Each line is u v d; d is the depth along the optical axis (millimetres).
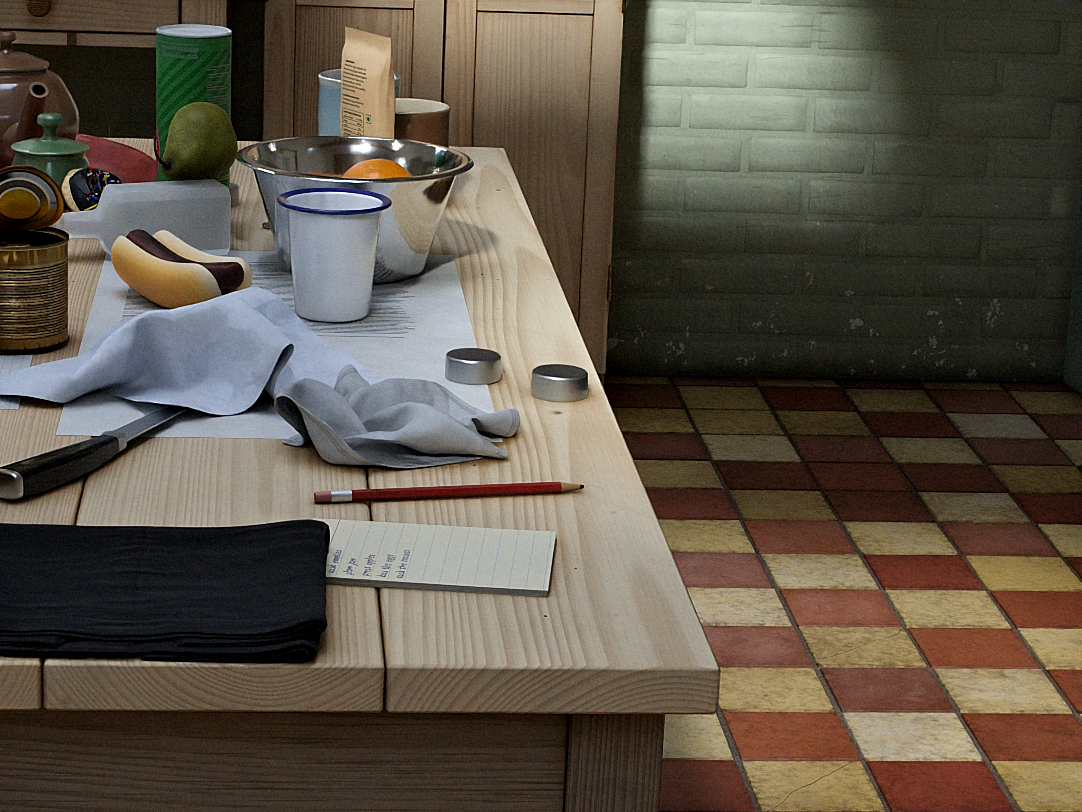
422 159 2362
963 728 3450
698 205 4941
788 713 3475
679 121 4896
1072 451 4665
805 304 5011
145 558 1559
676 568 1617
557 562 1618
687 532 4156
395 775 1500
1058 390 5047
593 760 1500
